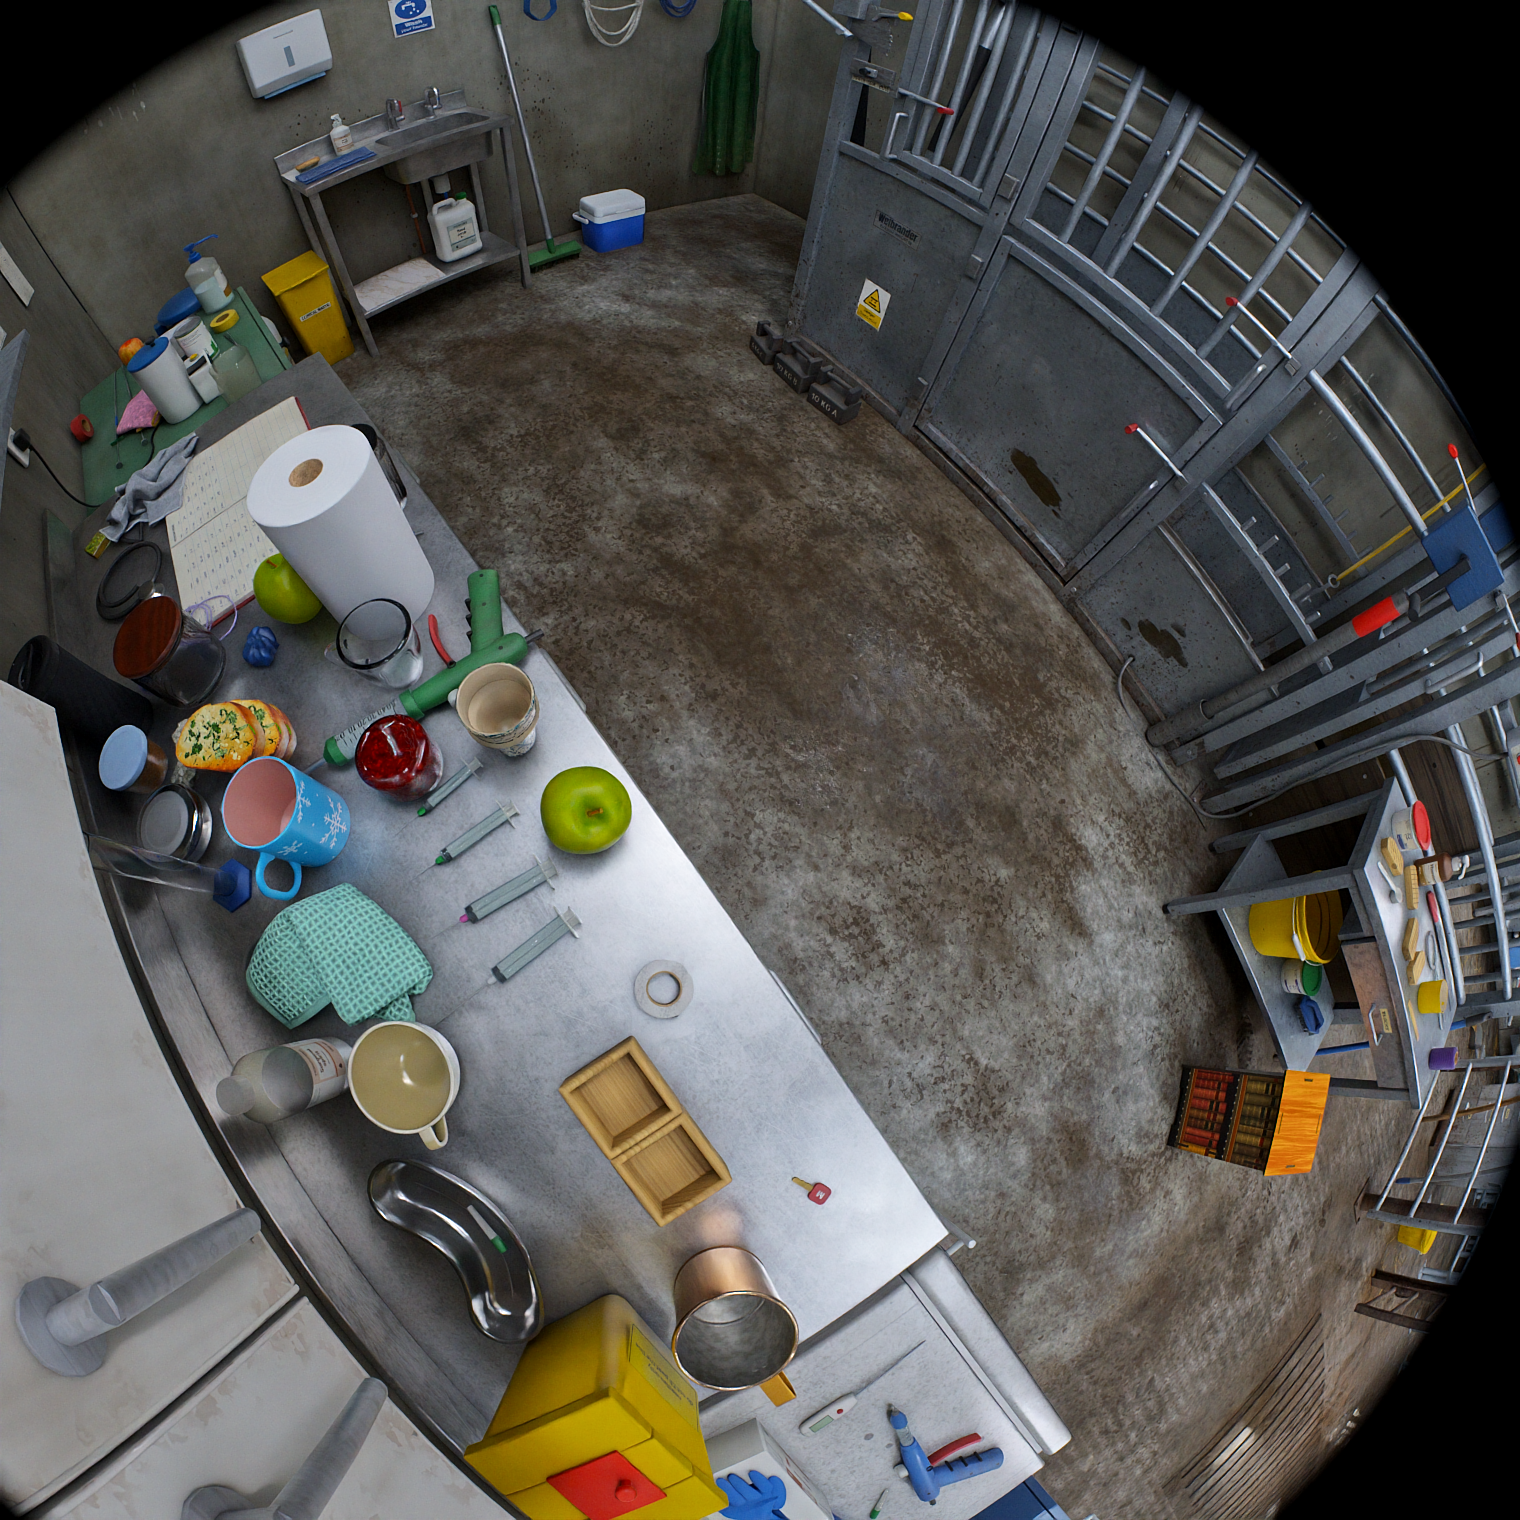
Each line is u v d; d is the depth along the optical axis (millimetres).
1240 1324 1238
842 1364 591
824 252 1515
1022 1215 1387
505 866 655
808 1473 553
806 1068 618
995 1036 1488
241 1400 153
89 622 721
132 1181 188
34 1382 80
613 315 1990
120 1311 111
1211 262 900
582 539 1752
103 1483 70
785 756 1626
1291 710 1124
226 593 709
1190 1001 1499
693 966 638
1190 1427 1141
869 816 1598
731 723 1642
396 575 624
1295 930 1097
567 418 1858
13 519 588
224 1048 610
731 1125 607
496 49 1026
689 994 614
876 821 1596
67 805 274
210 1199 225
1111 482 1307
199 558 723
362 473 488
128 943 552
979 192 920
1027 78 488
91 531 760
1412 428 579
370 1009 582
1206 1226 1345
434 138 1159
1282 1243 1299
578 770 589
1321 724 1043
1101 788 1626
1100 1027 1489
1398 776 843
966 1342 597
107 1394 103
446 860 656
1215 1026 1482
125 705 628
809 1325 560
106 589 732
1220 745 1430
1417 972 719
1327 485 1086
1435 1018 716
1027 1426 560
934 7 405
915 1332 598
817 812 1598
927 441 1802
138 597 727
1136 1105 1441
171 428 902
